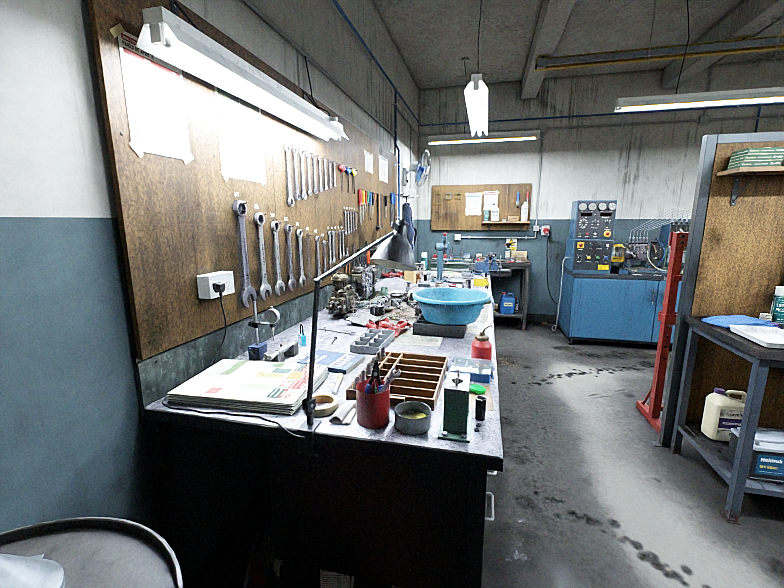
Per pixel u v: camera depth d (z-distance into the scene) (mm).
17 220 799
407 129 4531
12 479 810
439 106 5088
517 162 4991
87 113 928
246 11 1505
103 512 1012
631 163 4690
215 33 1295
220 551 1490
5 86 770
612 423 2688
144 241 1059
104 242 984
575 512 1871
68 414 915
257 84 1272
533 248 5145
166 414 1080
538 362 3840
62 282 889
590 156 4780
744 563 1592
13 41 779
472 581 949
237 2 1451
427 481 996
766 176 2024
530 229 5108
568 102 4726
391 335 1681
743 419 1737
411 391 1147
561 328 4744
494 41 3745
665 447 2401
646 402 2995
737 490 1773
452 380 988
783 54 4054
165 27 961
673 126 4517
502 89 4872
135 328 1054
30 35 808
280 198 1748
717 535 1734
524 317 4901
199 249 1265
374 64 3161
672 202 4665
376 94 3252
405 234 1195
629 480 2100
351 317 1998
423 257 3944
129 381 1071
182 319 1206
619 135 4664
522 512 1872
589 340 4536
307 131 1979
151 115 1063
